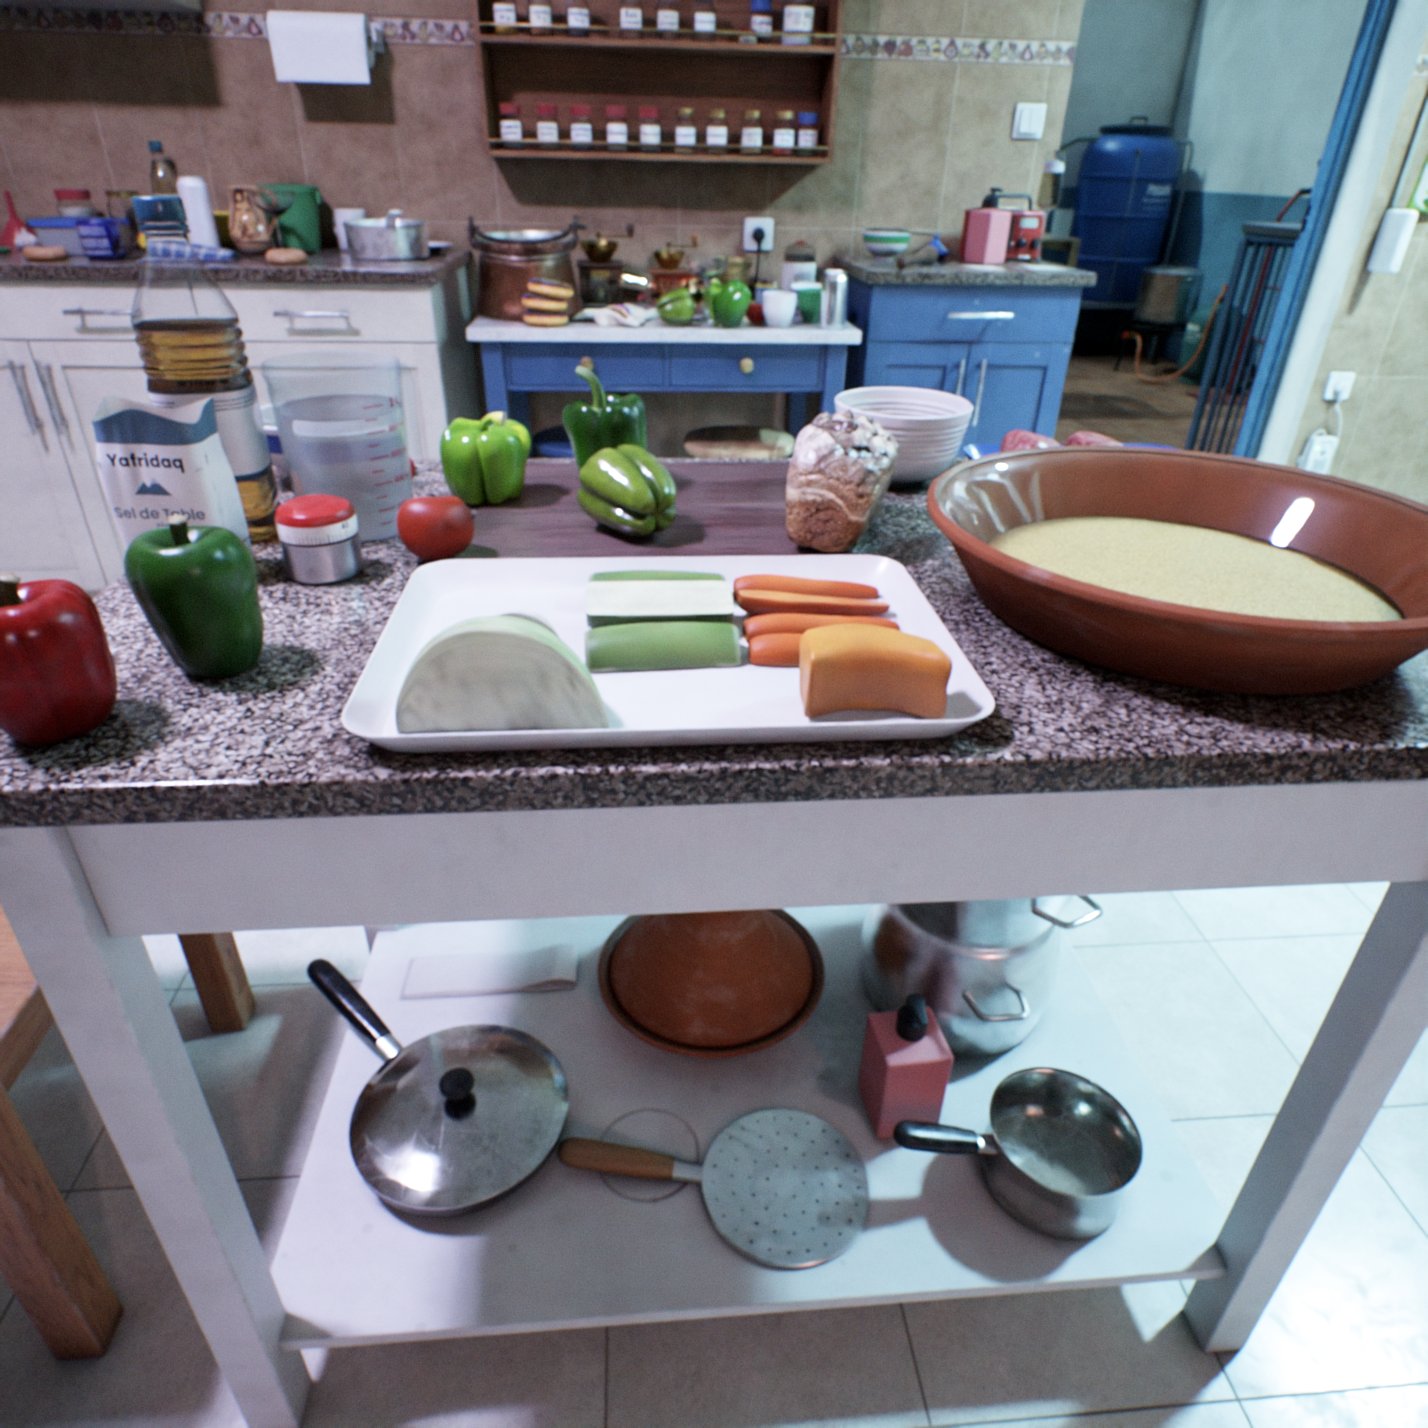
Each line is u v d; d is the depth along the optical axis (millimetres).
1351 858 698
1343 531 821
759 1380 1004
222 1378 995
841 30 2354
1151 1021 1438
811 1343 1036
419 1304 938
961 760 576
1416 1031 784
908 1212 1031
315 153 2526
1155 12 6001
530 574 786
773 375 2371
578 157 2443
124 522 757
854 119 2591
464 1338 1033
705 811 627
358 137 2516
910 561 862
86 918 612
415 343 2266
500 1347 1026
